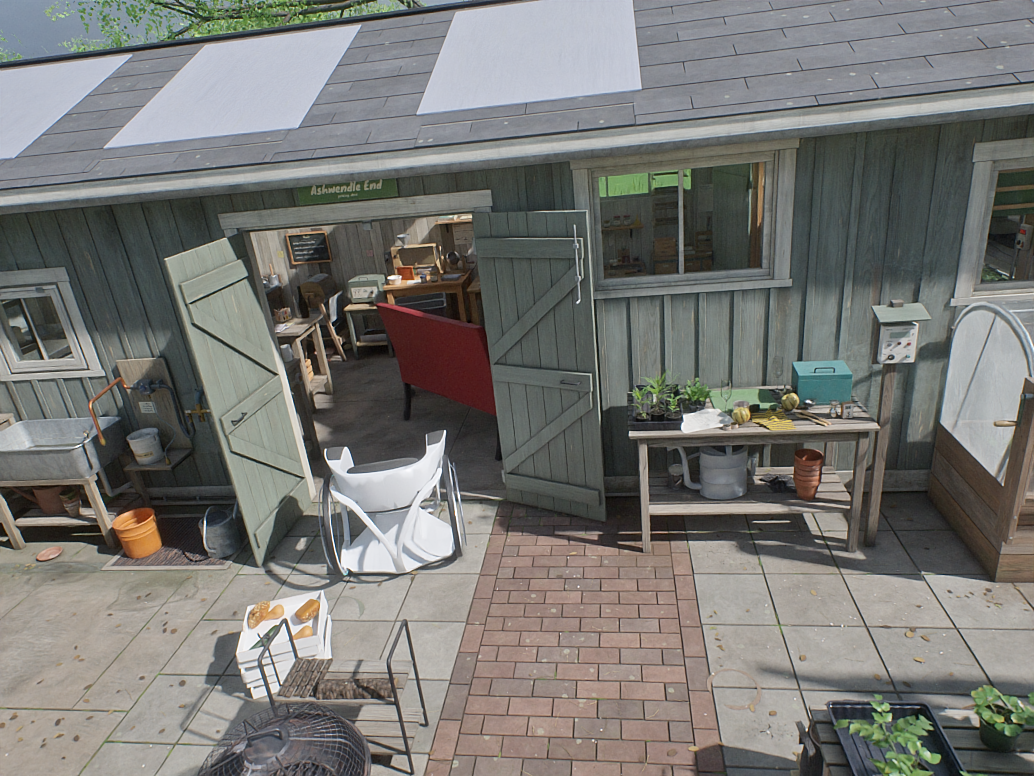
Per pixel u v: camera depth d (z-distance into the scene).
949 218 3.750
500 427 4.565
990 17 3.793
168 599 4.193
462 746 3.011
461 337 5.118
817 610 3.542
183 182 4.031
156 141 4.300
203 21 11.365
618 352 4.299
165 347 4.709
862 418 3.716
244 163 3.926
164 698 3.455
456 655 3.517
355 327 8.412
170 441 4.979
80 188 4.129
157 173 4.014
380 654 3.577
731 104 3.561
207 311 3.929
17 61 5.829
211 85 4.845
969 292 3.881
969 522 3.833
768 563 3.921
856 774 1.803
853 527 3.870
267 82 4.728
